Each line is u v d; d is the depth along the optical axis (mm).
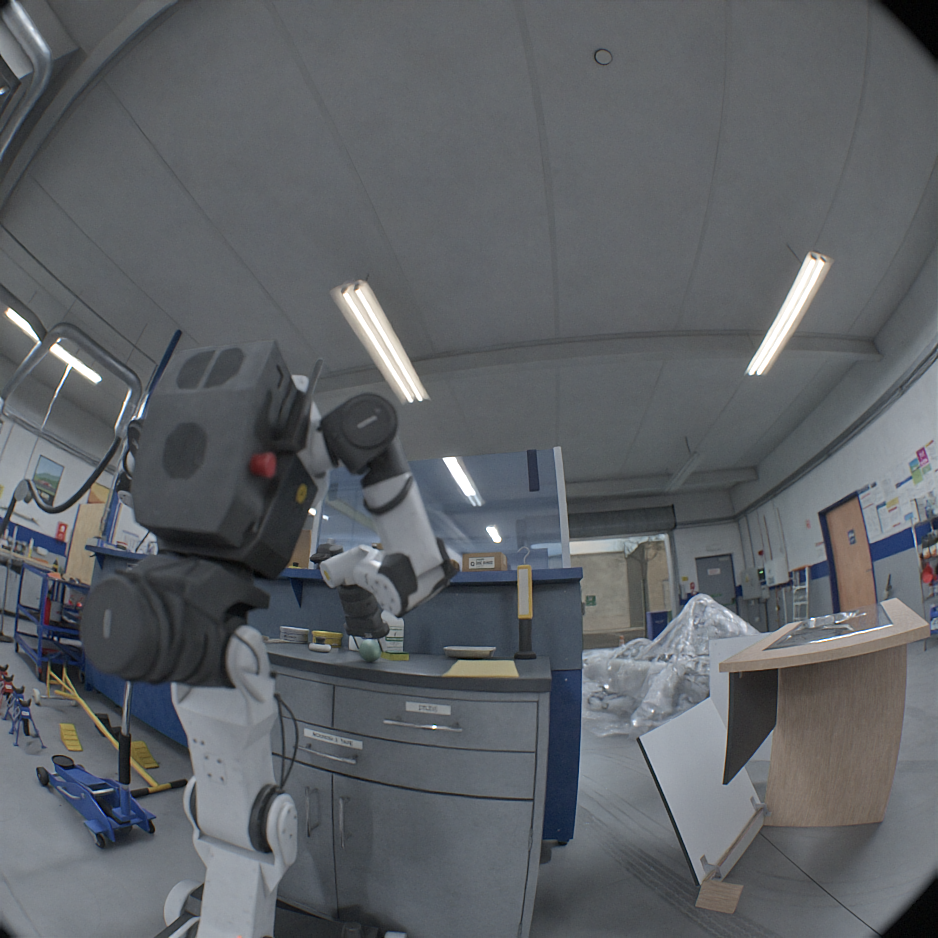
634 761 1756
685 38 809
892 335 2011
